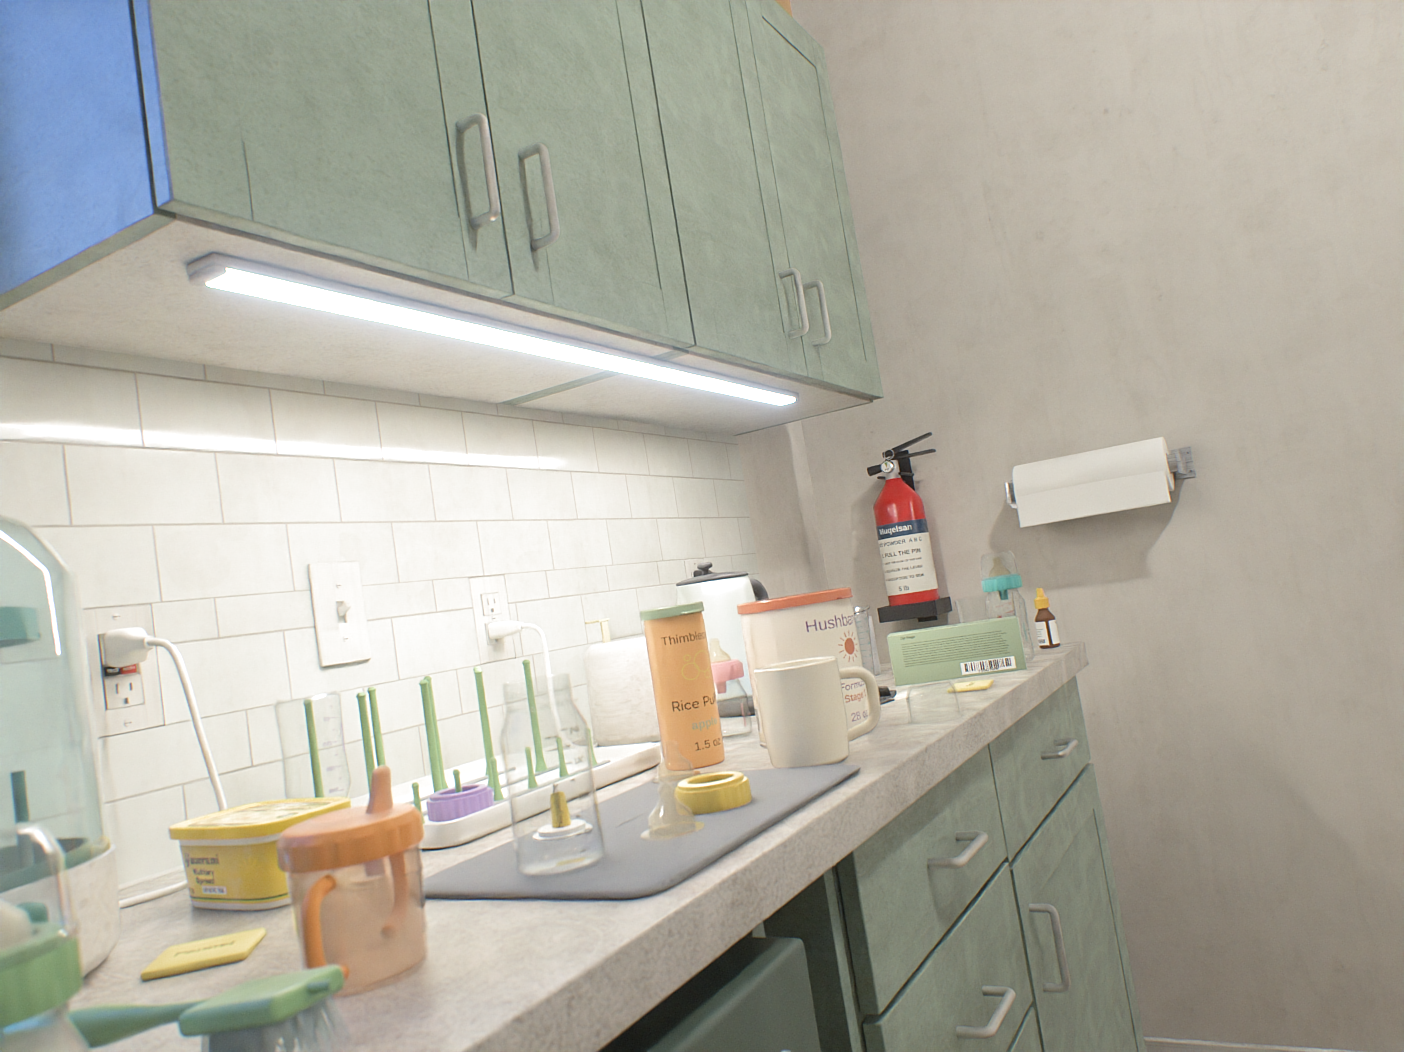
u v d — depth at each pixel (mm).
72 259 756
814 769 917
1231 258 1954
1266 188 1924
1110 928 1648
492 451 1423
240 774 1011
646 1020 601
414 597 1250
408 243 885
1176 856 2009
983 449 2188
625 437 1723
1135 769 2045
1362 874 1858
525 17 1108
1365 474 1851
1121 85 2047
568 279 1088
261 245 784
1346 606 1867
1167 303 2009
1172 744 2011
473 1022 457
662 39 1382
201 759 979
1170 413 2008
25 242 782
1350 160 1858
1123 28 2044
